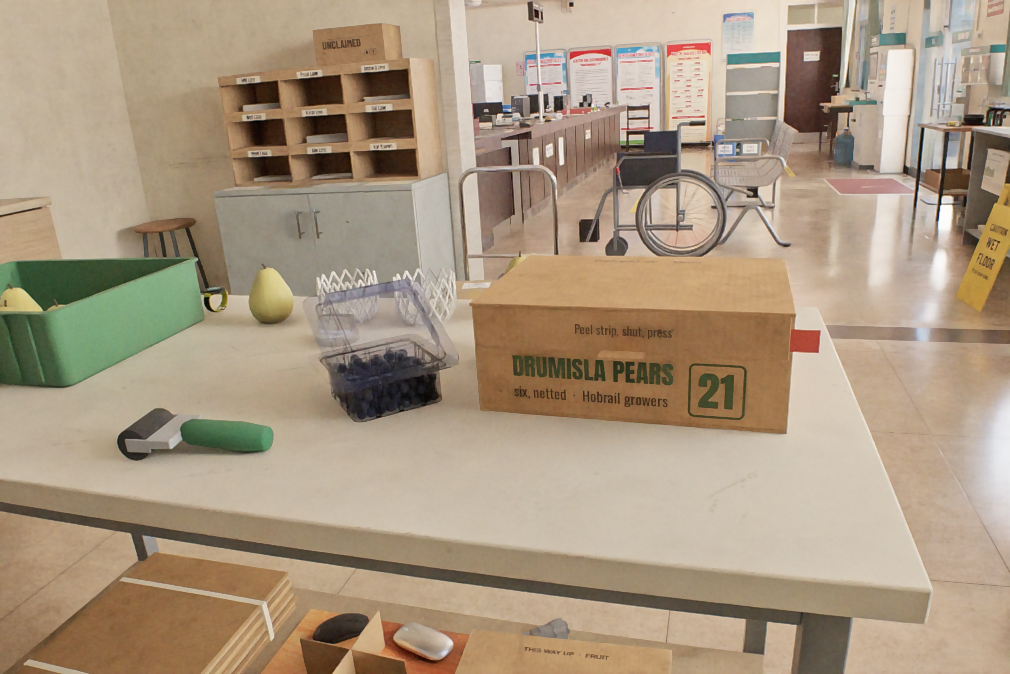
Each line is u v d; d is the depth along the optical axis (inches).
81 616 49.10
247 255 134.36
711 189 180.16
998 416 94.48
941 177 217.75
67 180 137.85
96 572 73.60
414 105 122.27
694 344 26.14
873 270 169.94
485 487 24.21
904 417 96.27
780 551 19.84
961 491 78.14
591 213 271.05
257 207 130.32
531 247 217.96
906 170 329.82
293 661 48.52
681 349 26.35
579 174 359.85
